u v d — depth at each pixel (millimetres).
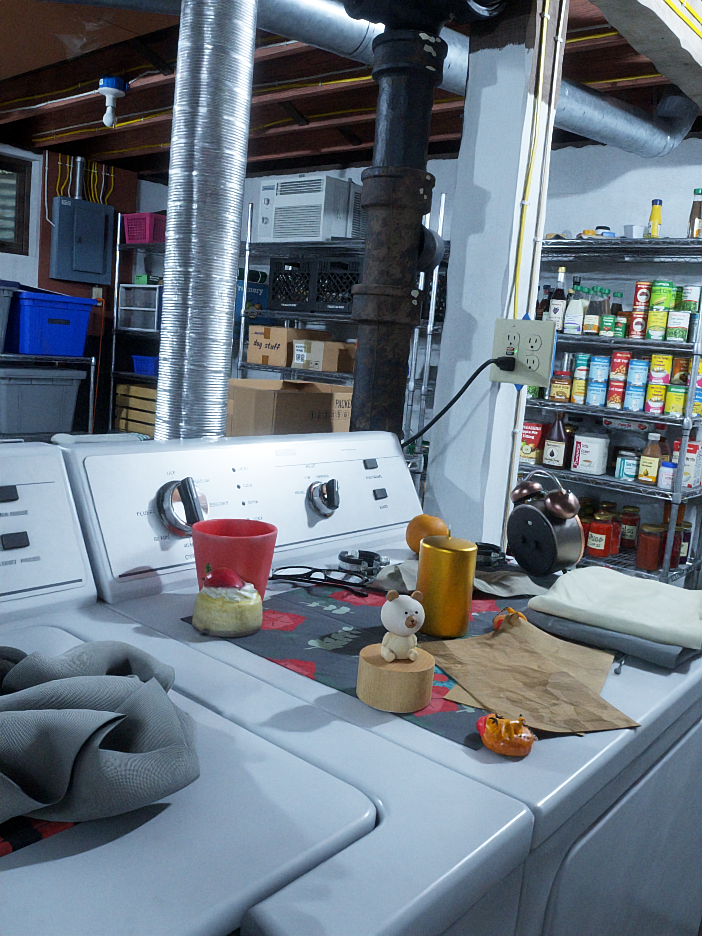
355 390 1722
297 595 1057
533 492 1243
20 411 4551
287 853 509
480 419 1623
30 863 474
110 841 503
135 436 2837
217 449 1164
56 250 4890
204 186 1196
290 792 578
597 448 3228
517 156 1533
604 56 2916
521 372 1546
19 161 4808
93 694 574
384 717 729
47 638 820
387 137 1621
